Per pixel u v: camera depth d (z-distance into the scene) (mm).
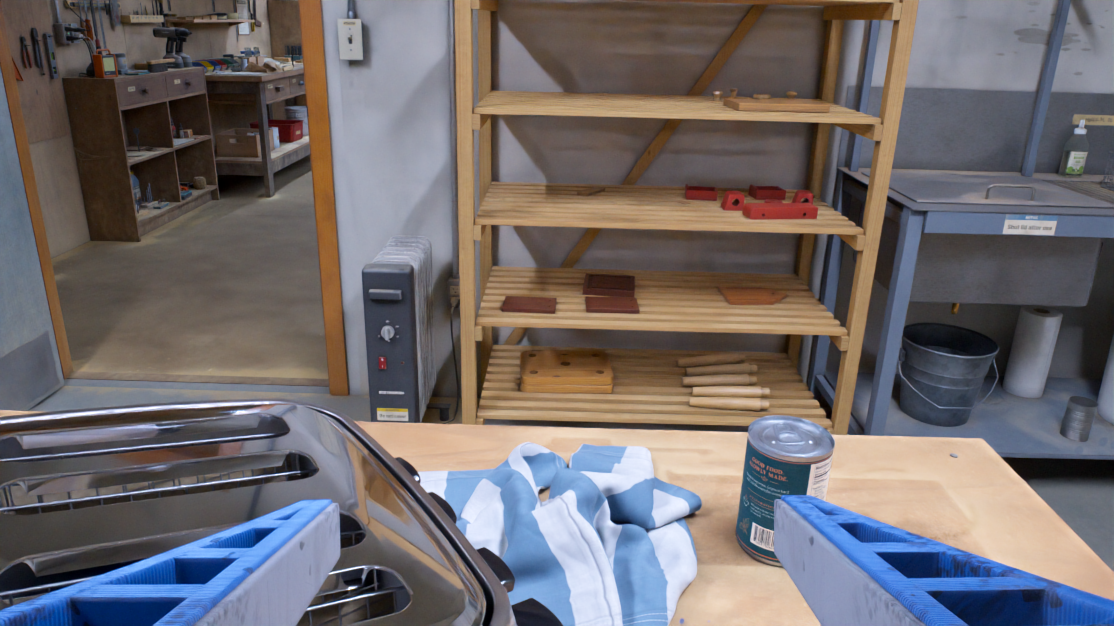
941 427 2311
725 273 2547
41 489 344
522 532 584
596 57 2369
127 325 3321
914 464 775
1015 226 1931
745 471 627
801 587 93
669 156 2466
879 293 2607
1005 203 1981
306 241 4610
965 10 2305
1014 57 2347
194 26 5683
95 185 4414
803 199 2326
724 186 2495
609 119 2431
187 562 81
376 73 2395
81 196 4428
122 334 3227
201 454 388
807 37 2339
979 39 2332
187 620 64
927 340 2454
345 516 385
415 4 2326
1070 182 2326
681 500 678
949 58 2352
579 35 2348
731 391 2303
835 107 2135
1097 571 625
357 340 2696
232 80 5377
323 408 477
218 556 82
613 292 2305
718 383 2375
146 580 78
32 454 389
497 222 2005
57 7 4123
